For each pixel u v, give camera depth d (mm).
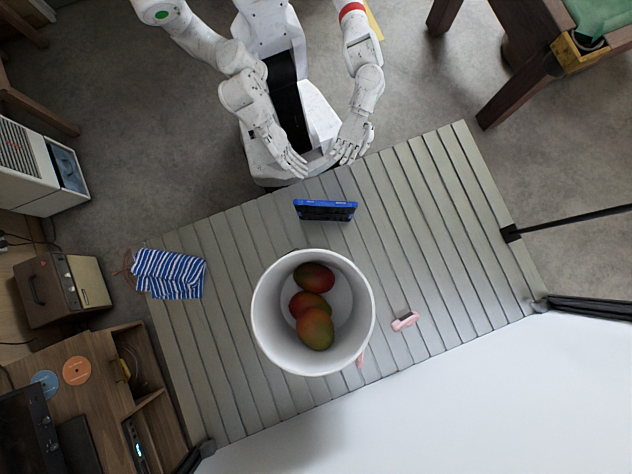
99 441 1209
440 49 2019
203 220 1121
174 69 1989
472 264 1105
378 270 1100
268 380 1049
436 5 1840
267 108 734
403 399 854
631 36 1100
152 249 1094
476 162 1157
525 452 516
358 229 1126
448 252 1110
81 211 1859
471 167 1159
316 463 721
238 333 1068
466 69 2001
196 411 1033
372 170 1150
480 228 1123
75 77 1977
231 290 1088
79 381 1236
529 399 644
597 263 1835
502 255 1110
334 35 2028
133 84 1973
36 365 1245
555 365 726
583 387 615
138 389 1632
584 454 469
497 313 1082
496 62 2009
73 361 1246
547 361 756
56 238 1836
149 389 1633
